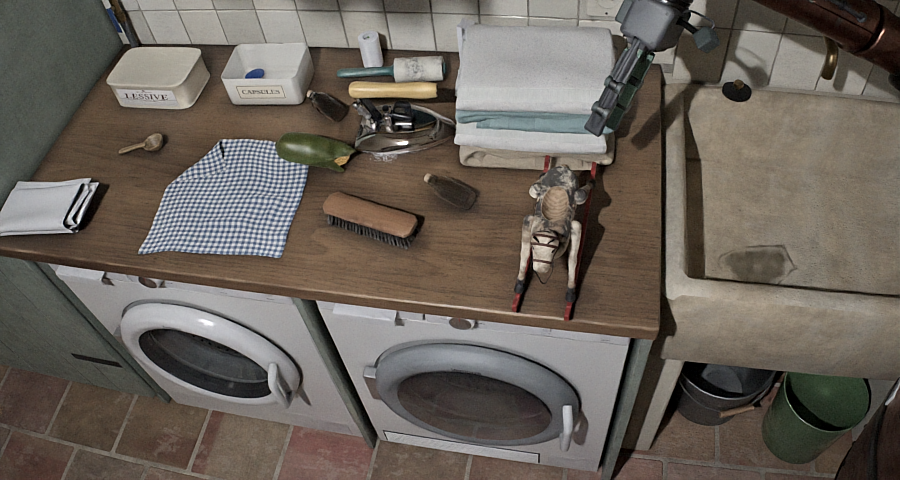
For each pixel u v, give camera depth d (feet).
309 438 6.442
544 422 4.999
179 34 5.388
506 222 4.042
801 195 4.882
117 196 4.493
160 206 4.390
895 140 4.624
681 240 4.009
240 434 6.525
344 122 4.696
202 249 4.132
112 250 4.209
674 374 4.834
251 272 4.000
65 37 4.913
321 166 4.395
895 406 2.103
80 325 5.455
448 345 4.469
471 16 4.759
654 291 3.662
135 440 6.567
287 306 4.563
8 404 6.921
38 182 4.491
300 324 4.733
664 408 5.298
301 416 6.233
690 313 3.897
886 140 4.643
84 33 5.113
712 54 4.596
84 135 4.919
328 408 5.907
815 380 5.777
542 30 4.196
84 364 6.208
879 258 4.487
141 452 6.484
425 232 4.055
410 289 3.824
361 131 4.540
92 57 5.242
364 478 6.158
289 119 4.773
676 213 4.124
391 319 4.227
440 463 6.181
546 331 4.111
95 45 5.258
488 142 4.142
